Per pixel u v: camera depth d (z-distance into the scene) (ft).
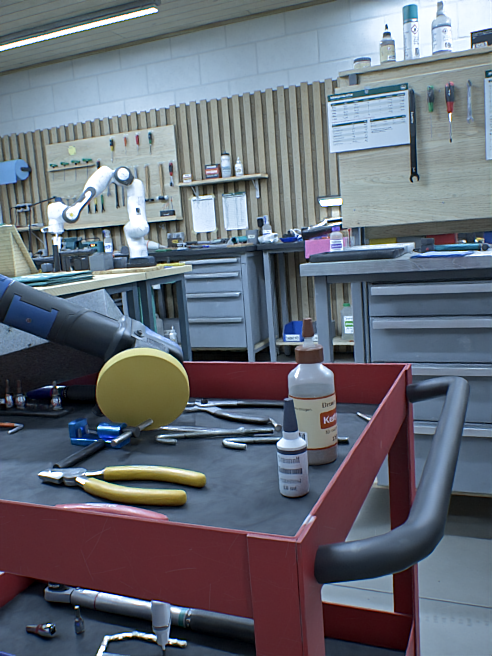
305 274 6.239
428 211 7.371
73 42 16.792
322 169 15.536
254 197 16.349
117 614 2.993
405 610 2.571
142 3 14.163
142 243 12.566
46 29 15.263
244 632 2.679
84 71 17.874
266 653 1.154
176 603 1.227
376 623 2.621
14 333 2.569
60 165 18.371
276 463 1.900
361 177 7.604
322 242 14.275
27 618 3.012
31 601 3.157
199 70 16.536
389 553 1.111
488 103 6.890
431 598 5.428
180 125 16.863
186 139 16.812
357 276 6.206
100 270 10.189
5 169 18.498
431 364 6.056
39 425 2.506
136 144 17.282
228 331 15.062
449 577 5.719
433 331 5.995
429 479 1.338
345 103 7.486
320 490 1.679
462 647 4.762
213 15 15.579
